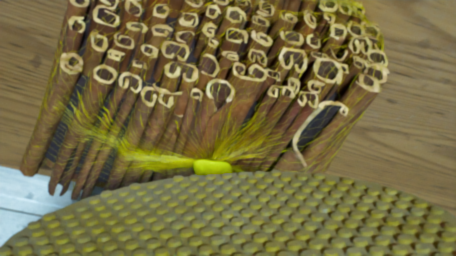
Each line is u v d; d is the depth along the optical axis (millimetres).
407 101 301
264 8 234
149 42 221
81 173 242
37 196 353
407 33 264
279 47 227
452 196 373
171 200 140
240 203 136
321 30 243
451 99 299
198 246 117
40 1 251
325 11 244
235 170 235
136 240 121
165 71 204
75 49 216
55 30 264
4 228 335
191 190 146
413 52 273
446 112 308
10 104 305
